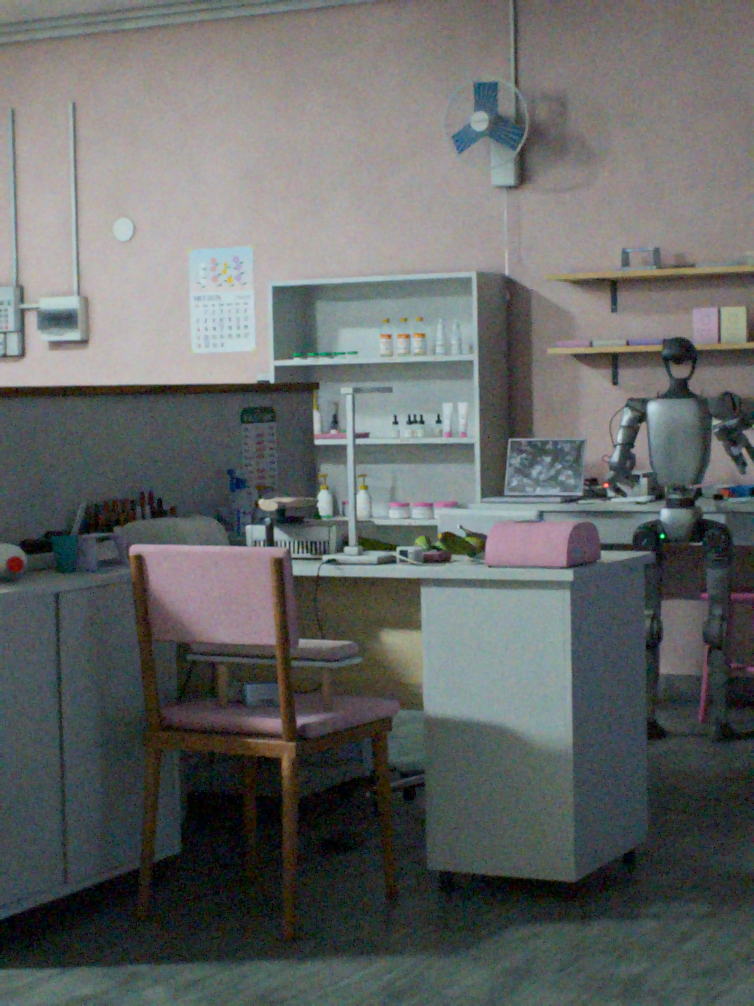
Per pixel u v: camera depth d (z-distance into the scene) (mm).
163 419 6003
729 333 7815
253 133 8763
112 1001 4224
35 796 4767
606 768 5122
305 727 4716
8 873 4679
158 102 8953
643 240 8057
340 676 5346
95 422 5705
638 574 5314
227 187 8830
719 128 7904
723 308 7820
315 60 8620
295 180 8689
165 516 5832
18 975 4429
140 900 4873
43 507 5498
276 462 6569
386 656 5287
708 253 7949
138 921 4868
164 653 5204
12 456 5380
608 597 5129
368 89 8524
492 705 5011
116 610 5019
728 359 7937
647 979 4298
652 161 8024
